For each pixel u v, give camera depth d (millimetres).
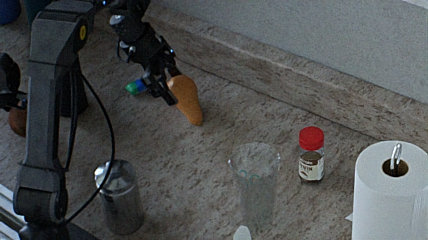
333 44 1786
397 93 1790
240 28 1879
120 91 1876
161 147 1765
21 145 1735
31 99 1361
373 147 1400
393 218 1363
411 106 1758
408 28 1674
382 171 1366
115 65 1937
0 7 1983
